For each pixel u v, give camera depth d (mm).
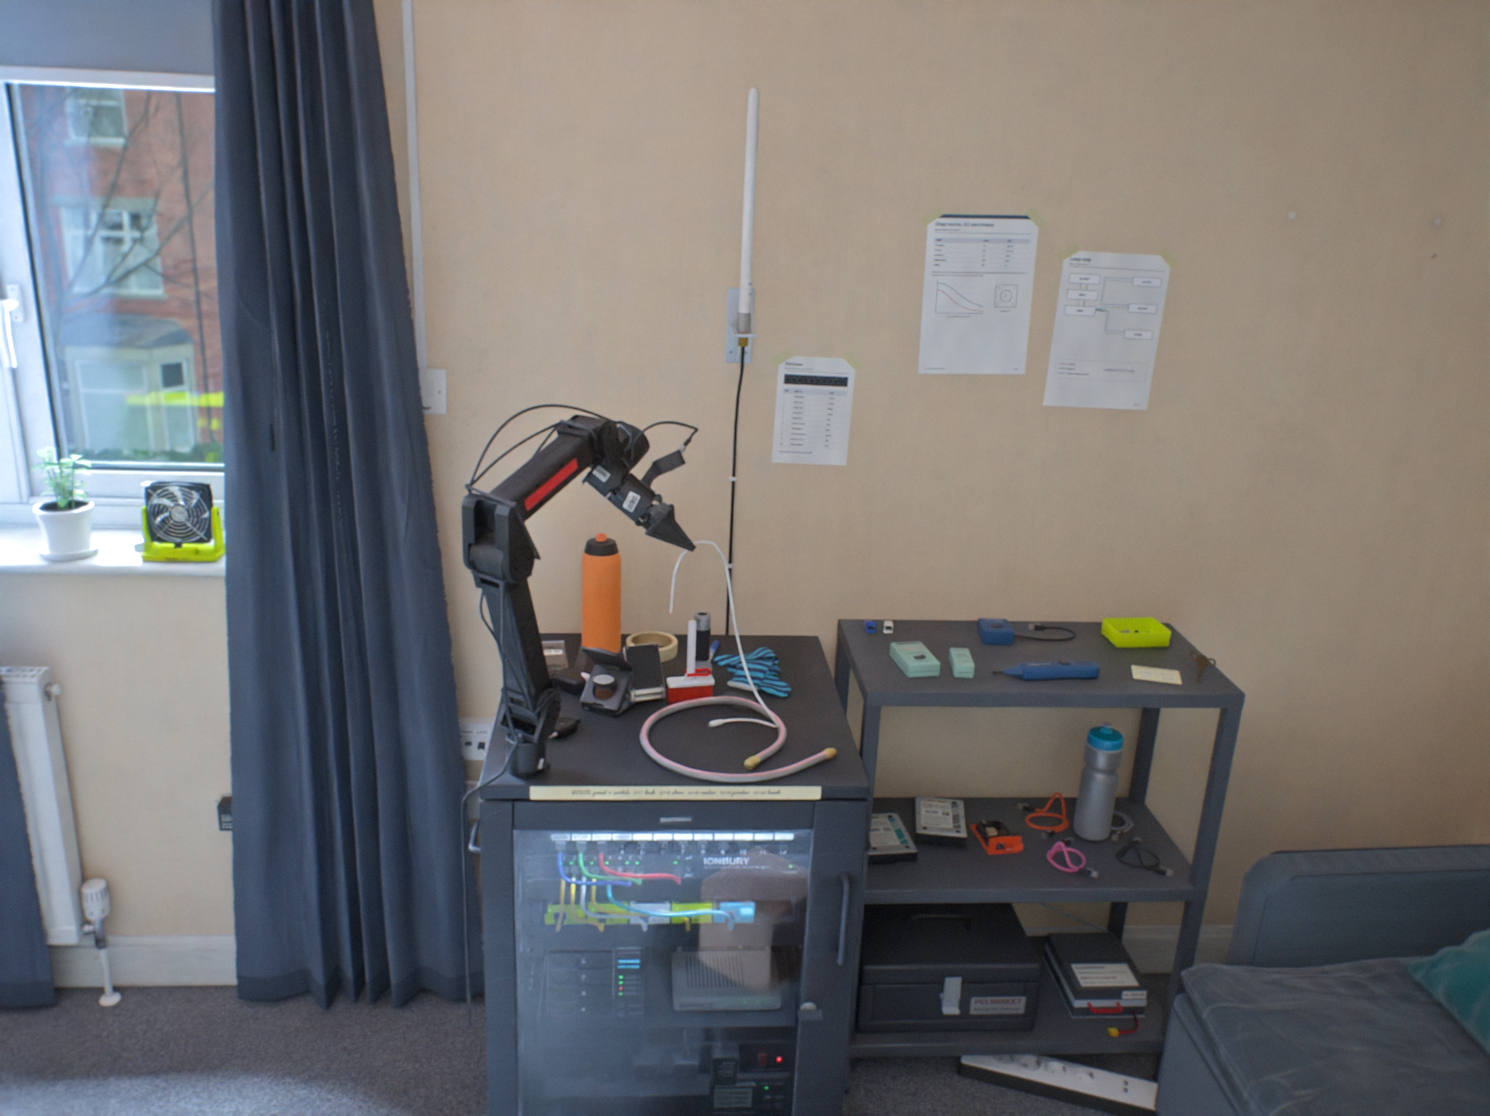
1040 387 2403
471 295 2268
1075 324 2367
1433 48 2252
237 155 2015
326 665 2335
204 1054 2486
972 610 2546
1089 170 2277
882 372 2371
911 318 2341
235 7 1952
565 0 2121
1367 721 2700
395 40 2121
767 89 2191
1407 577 2594
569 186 2219
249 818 2435
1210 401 2438
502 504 1685
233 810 2454
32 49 2190
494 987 1961
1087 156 2269
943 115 2227
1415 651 2653
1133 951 2835
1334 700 2677
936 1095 2463
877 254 2298
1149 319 2375
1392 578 2593
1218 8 2202
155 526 2398
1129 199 2299
